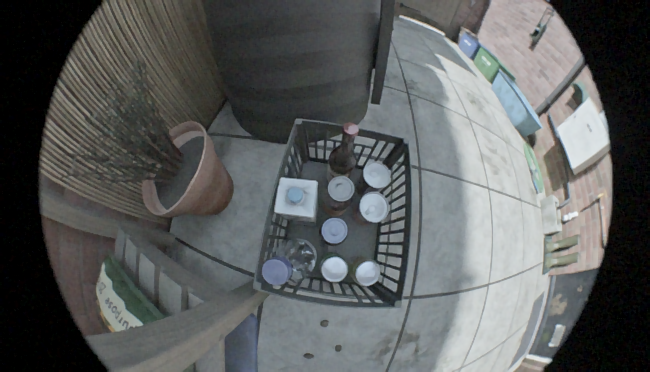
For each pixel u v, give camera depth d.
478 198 0.503
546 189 0.523
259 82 0.337
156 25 0.120
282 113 0.427
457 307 0.348
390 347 0.314
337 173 0.381
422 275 0.405
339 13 0.209
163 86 0.273
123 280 0.100
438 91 0.745
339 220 0.356
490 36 0.862
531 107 0.596
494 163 0.580
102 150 0.120
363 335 0.337
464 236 0.447
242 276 0.395
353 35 0.271
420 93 0.711
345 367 0.287
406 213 0.297
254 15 0.182
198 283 0.205
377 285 0.334
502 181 0.543
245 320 0.320
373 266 0.316
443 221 0.469
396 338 0.326
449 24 1.345
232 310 0.168
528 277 0.321
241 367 0.240
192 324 0.093
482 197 0.506
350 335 0.338
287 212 0.275
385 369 0.274
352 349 0.317
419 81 0.761
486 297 0.343
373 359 0.297
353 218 0.451
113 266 0.100
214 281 0.378
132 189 0.243
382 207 0.370
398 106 0.652
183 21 0.201
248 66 0.297
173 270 0.195
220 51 0.271
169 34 0.184
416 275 0.408
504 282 0.350
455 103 0.723
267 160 0.532
